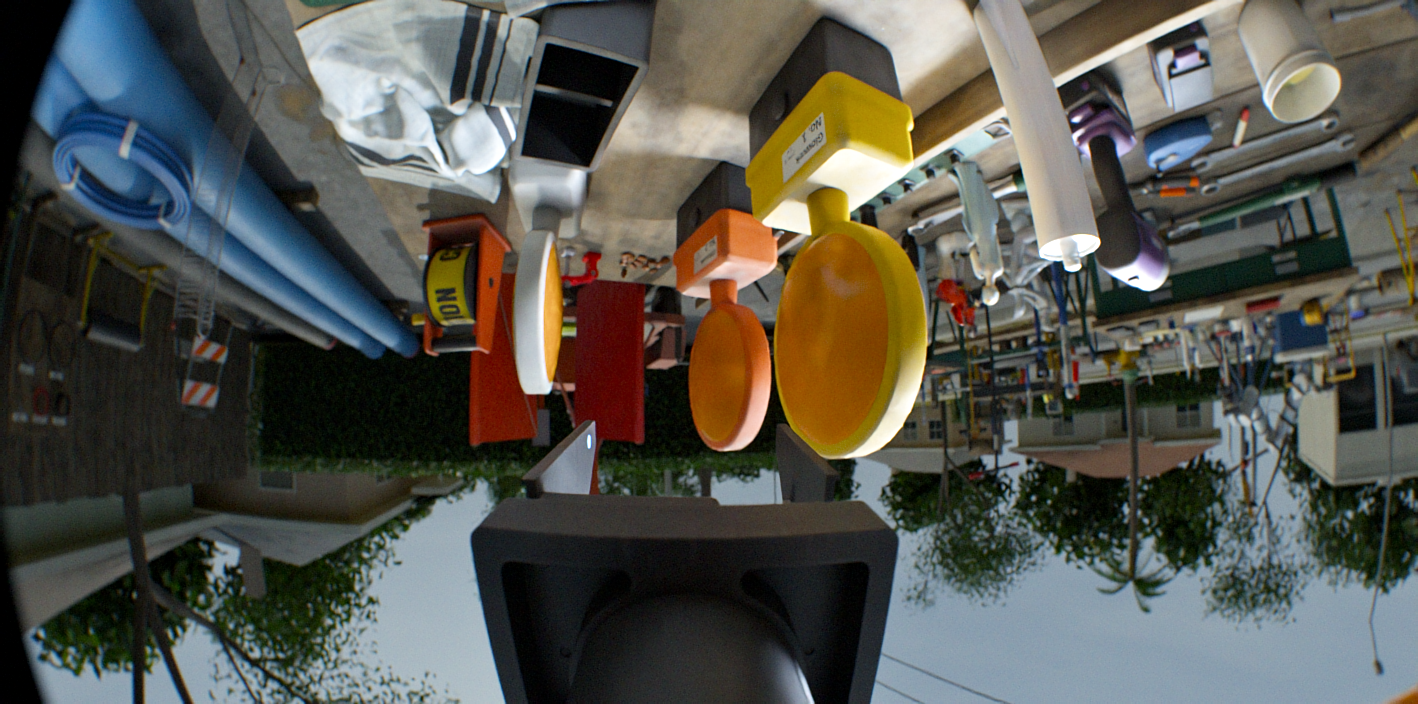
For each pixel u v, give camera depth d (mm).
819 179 350
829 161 322
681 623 77
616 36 252
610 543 84
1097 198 637
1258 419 1301
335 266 1949
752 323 546
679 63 361
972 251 618
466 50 273
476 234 634
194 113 422
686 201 638
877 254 301
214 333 2294
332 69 226
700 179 582
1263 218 1173
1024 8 251
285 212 1260
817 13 302
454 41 260
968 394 7202
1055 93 232
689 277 614
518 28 279
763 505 106
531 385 462
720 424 570
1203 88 233
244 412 2974
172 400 1570
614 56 255
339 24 188
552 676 100
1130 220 326
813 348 354
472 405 828
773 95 387
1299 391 1034
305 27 166
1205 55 200
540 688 96
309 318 2263
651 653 68
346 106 264
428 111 344
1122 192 353
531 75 256
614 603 86
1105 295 1624
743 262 547
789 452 171
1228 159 373
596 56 322
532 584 96
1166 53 230
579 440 156
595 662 71
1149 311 1395
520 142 333
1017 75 243
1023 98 243
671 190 607
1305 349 897
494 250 656
